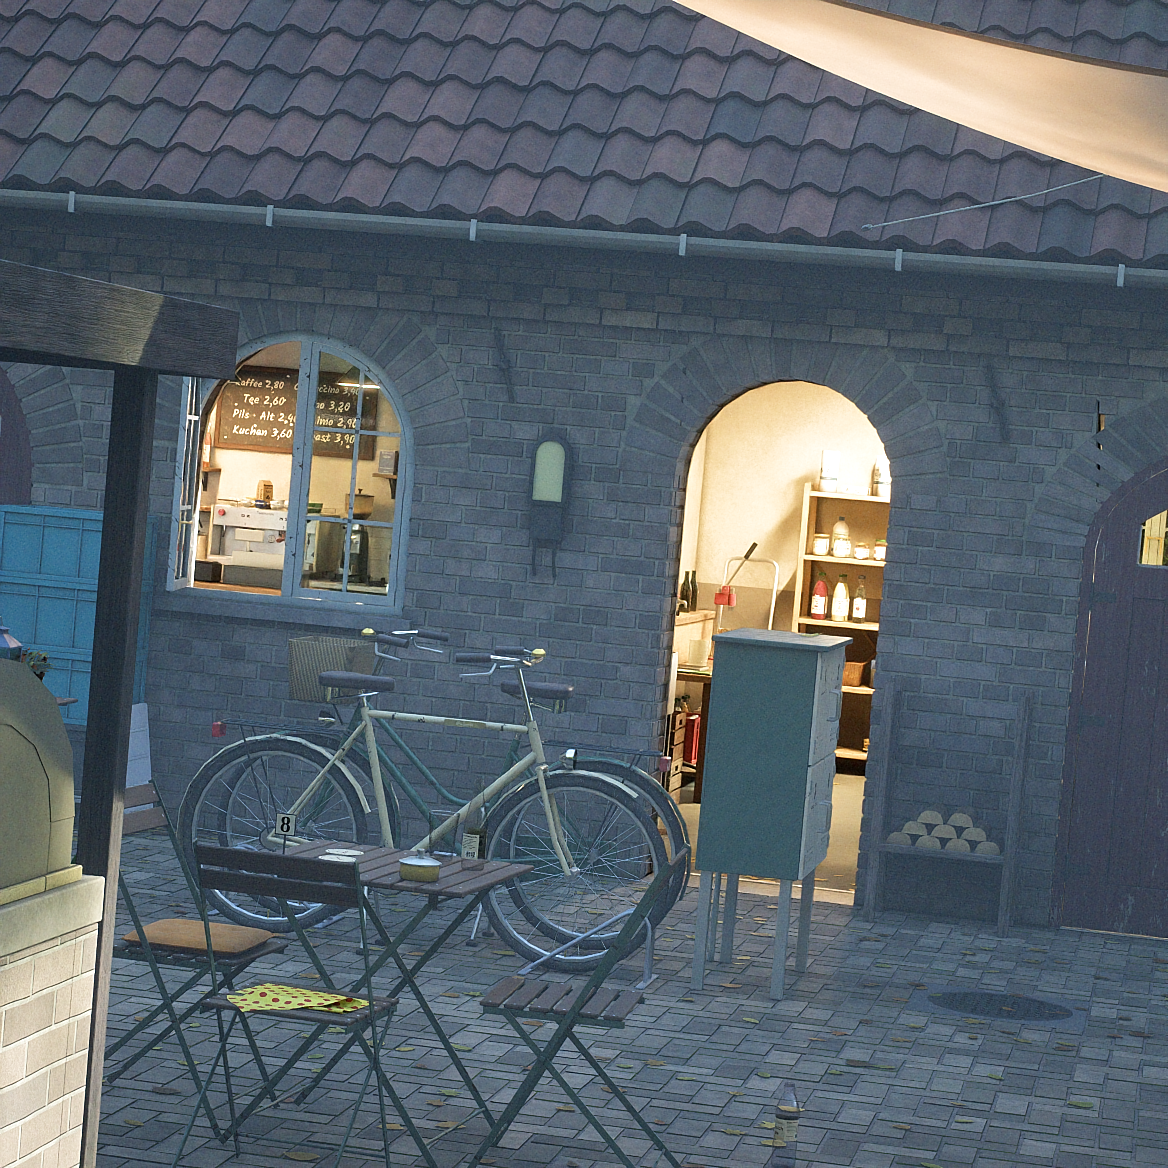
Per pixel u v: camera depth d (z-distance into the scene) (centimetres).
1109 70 630.2
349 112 1314.7
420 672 1308.4
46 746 558.4
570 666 1294.5
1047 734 1253.2
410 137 1303.9
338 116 1314.2
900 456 1263.6
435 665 1307.4
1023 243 1212.4
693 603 1772.4
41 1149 567.0
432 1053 882.1
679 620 1674.6
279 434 1957.7
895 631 1265.3
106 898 589.2
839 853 1447.6
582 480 1292.0
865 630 1883.9
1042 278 1202.0
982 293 1216.9
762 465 1894.9
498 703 1301.8
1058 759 1252.6
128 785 1298.2
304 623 1313.7
